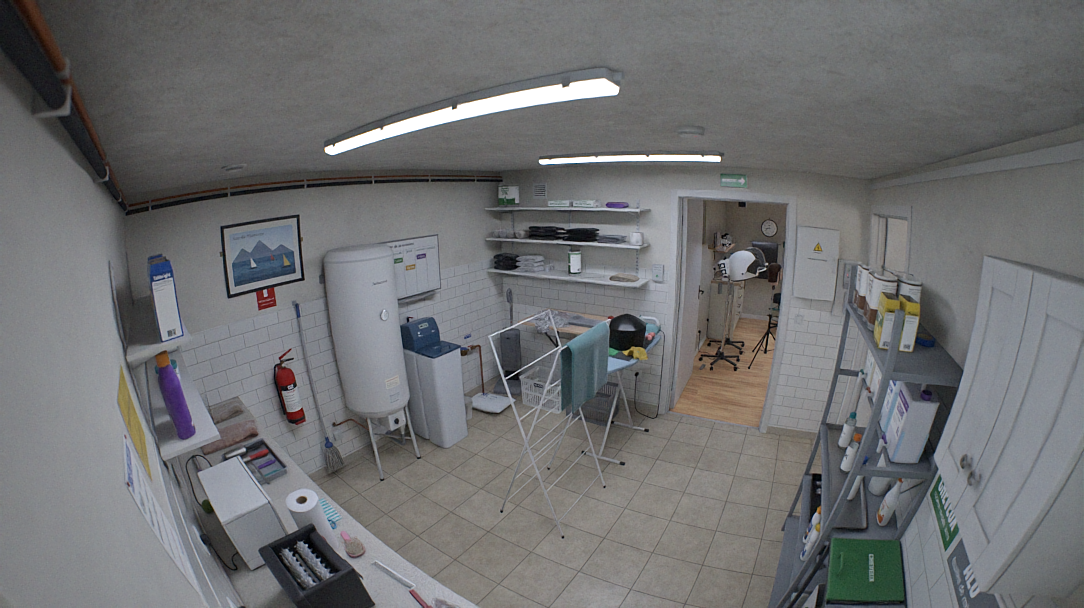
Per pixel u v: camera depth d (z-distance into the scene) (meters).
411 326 3.157
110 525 0.160
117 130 0.437
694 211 3.724
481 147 2.146
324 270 2.445
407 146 1.874
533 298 4.297
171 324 0.806
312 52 0.523
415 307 3.448
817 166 2.169
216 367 1.913
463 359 4.051
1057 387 0.203
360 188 2.813
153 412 0.921
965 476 0.420
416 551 2.054
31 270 0.129
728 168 3.011
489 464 3.045
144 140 0.595
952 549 0.471
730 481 2.645
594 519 2.409
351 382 2.539
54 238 0.191
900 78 0.459
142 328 0.879
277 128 1.005
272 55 0.477
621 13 0.502
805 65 0.579
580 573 1.937
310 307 2.560
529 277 4.270
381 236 3.054
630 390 3.904
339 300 2.405
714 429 3.401
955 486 0.448
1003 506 0.255
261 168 1.774
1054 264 0.315
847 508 1.144
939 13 0.207
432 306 3.622
